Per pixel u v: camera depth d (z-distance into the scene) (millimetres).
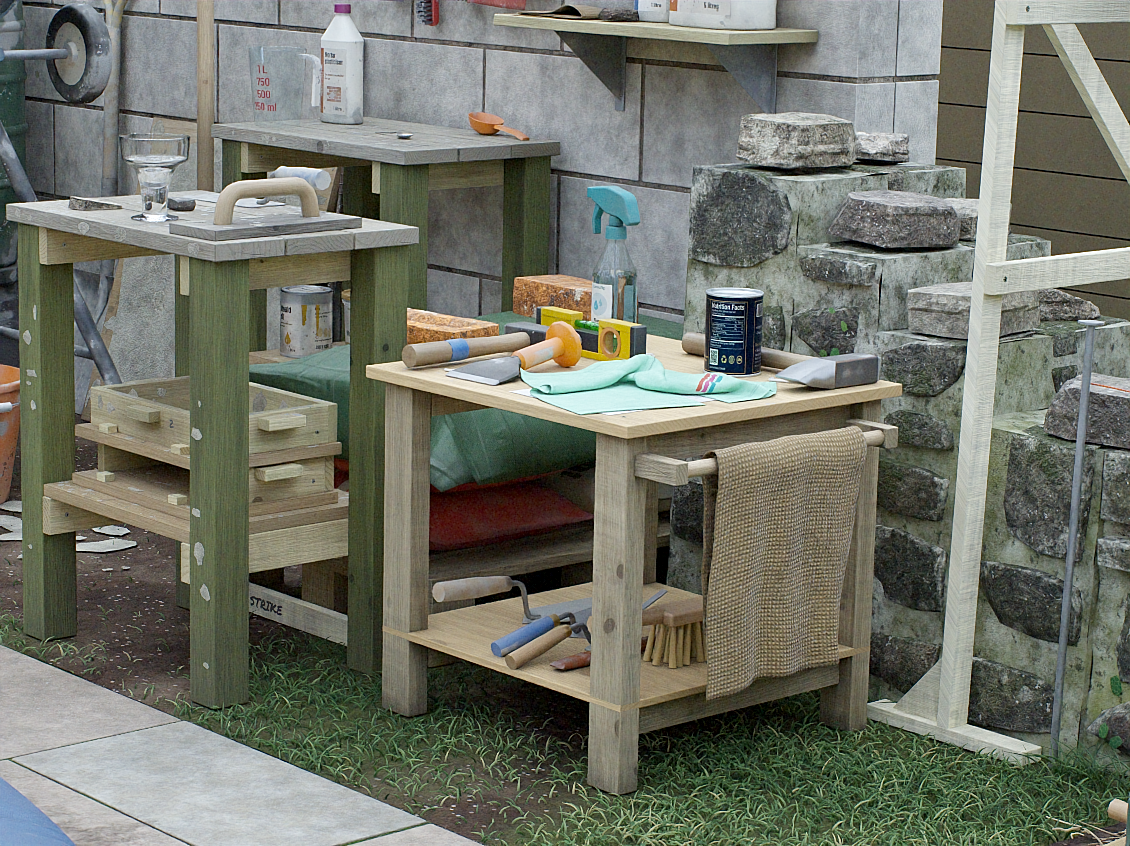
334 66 5478
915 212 4275
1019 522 4043
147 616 4684
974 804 3748
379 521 4314
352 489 4336
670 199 5103
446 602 4407
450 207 5574
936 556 4167
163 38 6259
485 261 5512
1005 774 3910
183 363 4646
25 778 3830
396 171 5040
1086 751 4003
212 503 4100
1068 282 4070
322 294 5404
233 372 4084
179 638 4550
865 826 3706
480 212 5506
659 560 5062
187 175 6158
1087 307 4357
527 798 3779
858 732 4134
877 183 4446
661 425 3728
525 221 5246
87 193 6565
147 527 4242
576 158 5280
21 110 6515
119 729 4062
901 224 4266
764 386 3984
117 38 6354
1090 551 3960
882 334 4223
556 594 4361
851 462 3892
